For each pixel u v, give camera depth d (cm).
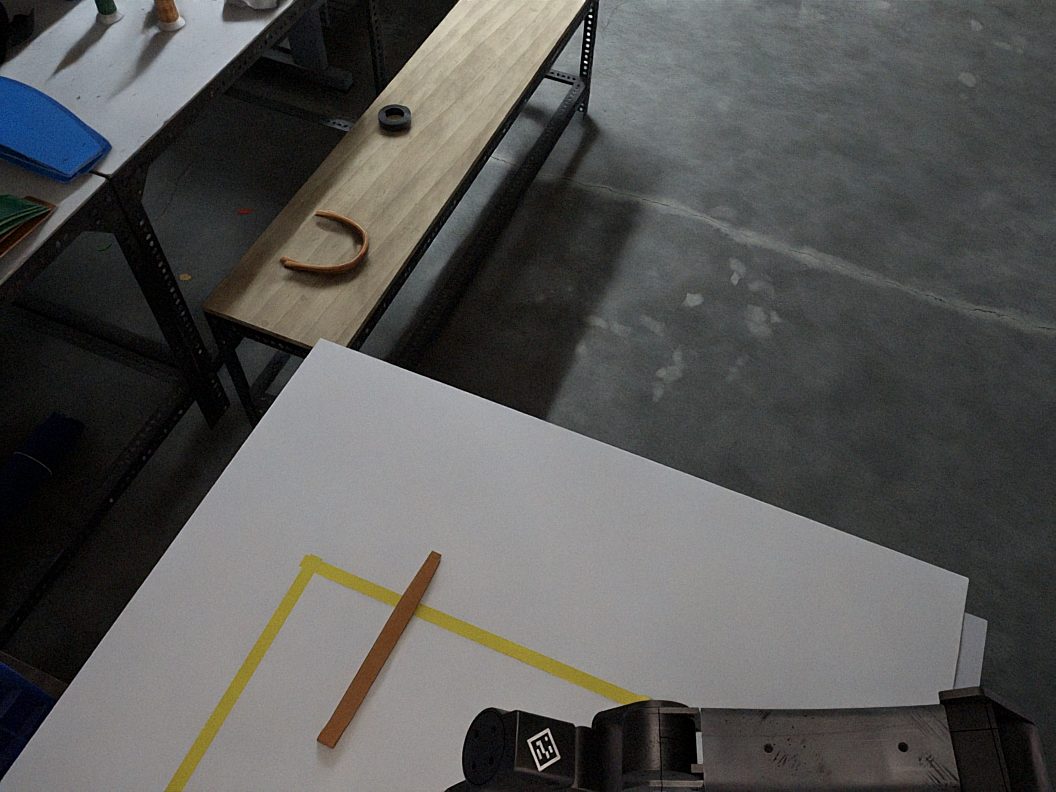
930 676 107.5
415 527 116.9
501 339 230.6
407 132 206.4
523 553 115.2
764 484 208.2
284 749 100.3
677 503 120.2
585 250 250.1
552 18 235.2
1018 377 229.0
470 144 204.7
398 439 124.6
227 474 120.5
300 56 282.9
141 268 167.4
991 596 193.7
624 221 257.3
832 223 259.7
